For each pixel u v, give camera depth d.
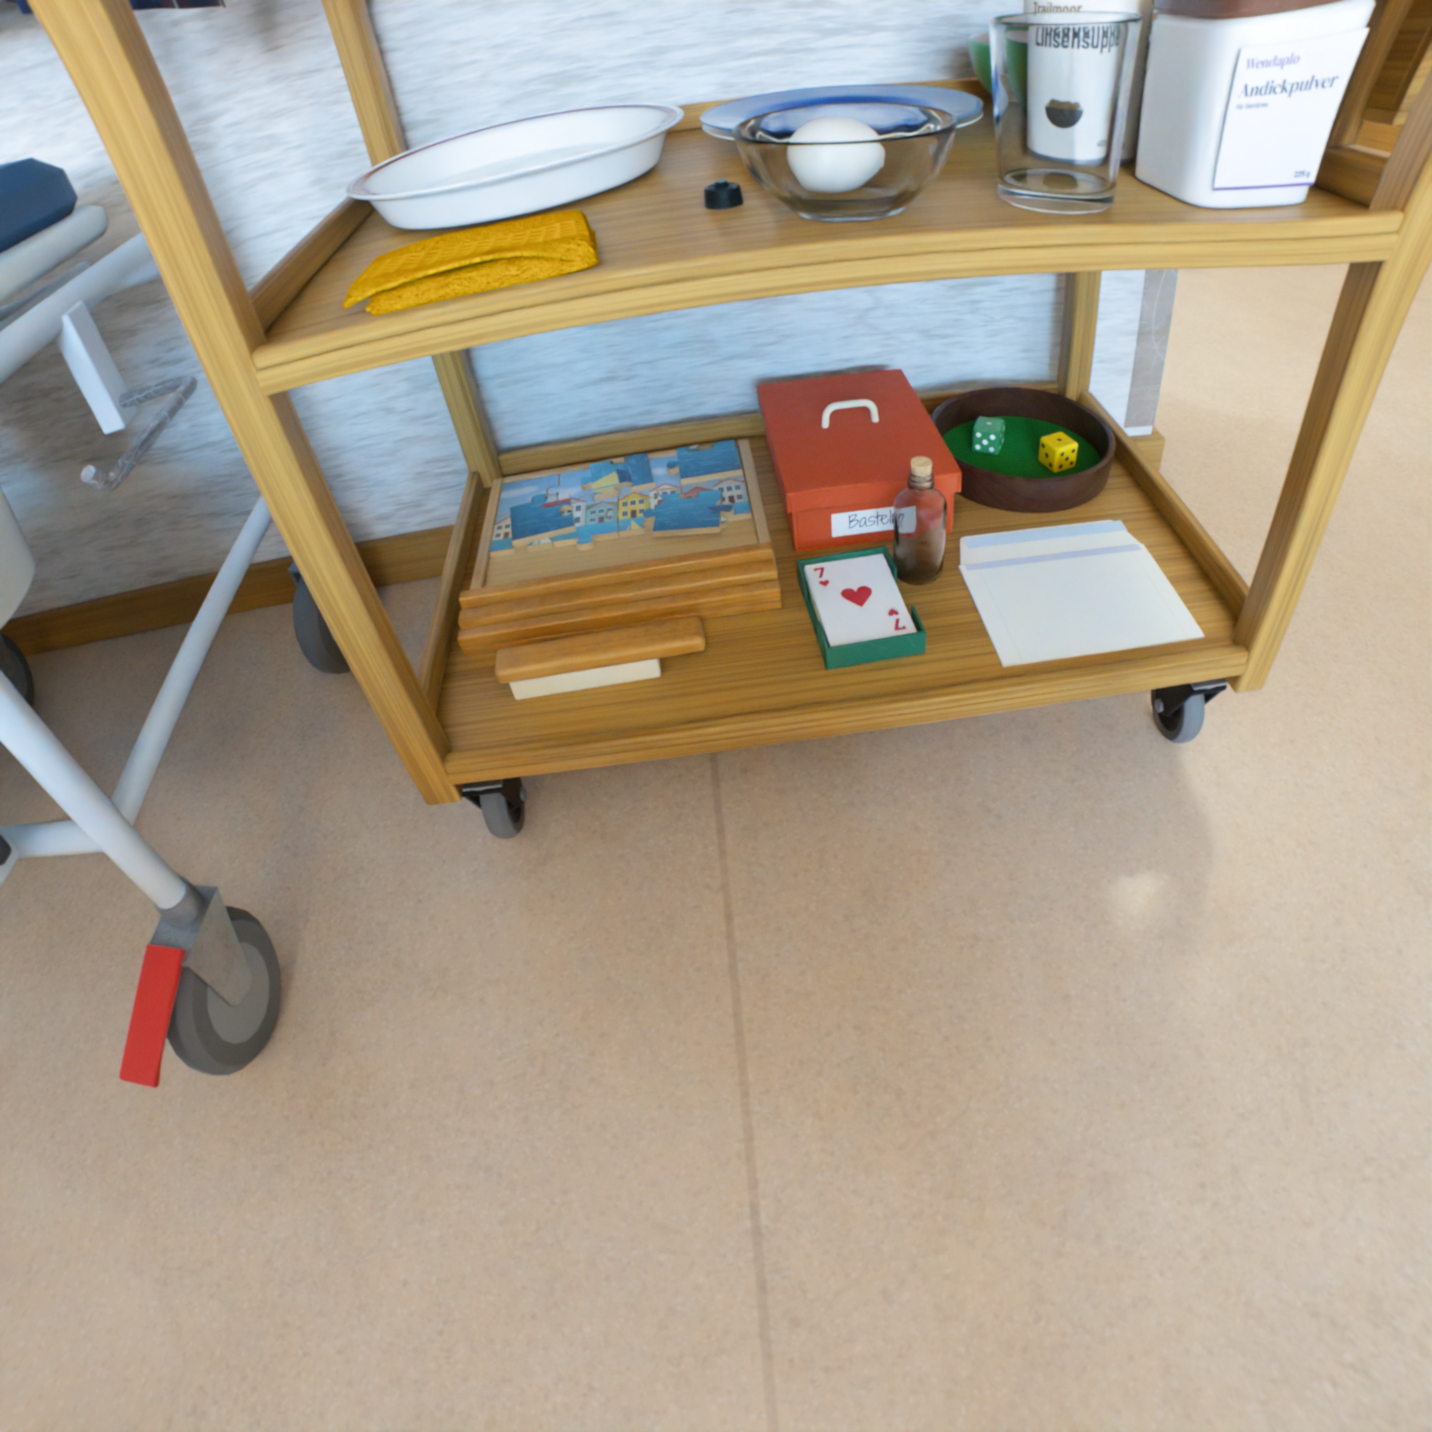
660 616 0.665
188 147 0.323
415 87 0.633
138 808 0.498
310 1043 0.601
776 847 0.670
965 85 0.612
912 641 0.602
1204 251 0.353
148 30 0.575
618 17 0.604
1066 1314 0.404
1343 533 0.821
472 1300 0.459
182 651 0.584
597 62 0.630
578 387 0.850
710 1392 0.407
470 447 0.830
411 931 0.662
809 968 0.594
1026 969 0.564
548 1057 0.574
